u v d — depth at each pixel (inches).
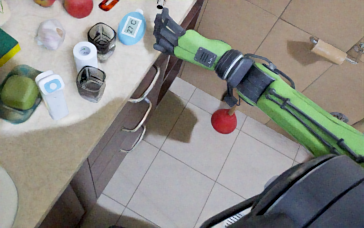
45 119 26.62
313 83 52.40
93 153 33.06
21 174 24.66
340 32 42.86
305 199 7.59
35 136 25.95
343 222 7.14
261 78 24.63
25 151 25.37
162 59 40.92
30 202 24.00
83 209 47.61
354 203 7.34
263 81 24.65
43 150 25.62
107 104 28.03
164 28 26.75
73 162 25.63
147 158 61.59
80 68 27.25
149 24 32.10
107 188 58.23
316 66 49.33
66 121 26.84
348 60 41.68
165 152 62.71
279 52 50.55
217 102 68.93
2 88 26.37
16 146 25.40
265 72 24.59
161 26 26.74
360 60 44.81
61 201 31.59
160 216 57.85
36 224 23.59
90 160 33.49
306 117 22.14
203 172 62.32
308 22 43.94
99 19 31.34
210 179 62.03
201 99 68.58
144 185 59.51
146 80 38.43
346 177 7.83
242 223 7.84
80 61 26.21
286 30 46.66
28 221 23.48
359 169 8.29
